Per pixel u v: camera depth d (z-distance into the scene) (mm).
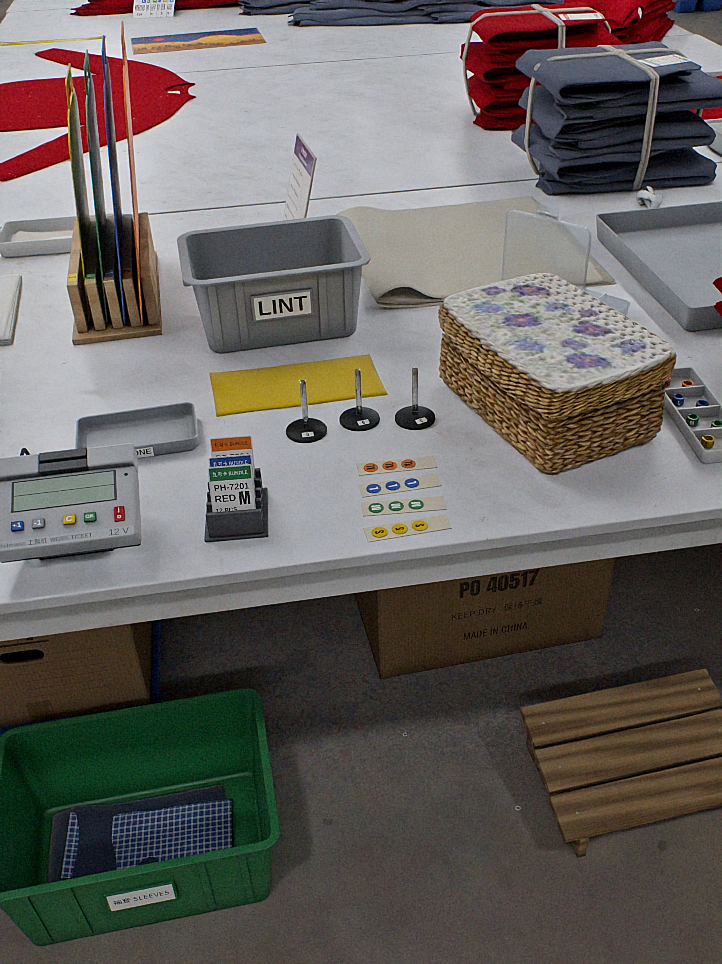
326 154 2371
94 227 1772
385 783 1962
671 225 1913
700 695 1958
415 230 1953
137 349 1600
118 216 1633
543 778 1847
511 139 2238
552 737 1892
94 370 1548
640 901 1742
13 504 1141
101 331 1630
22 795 1833
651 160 2107
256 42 3353
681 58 2032
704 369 1488
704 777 1849
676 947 1673
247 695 1880
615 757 1870
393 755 2016
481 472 1292
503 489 1260
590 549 1246
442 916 1732
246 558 1167
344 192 2156
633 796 1822
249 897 1733
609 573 2140
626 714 1927
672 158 2120
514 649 2222
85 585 1138
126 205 2135
